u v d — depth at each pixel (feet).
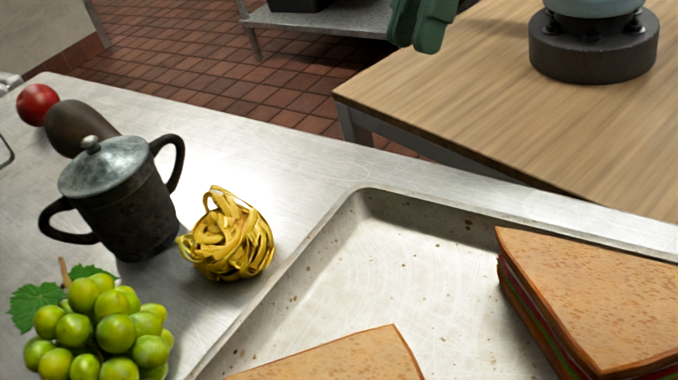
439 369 1.022
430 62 2.395
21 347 1.308
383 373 0.852
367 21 7.874
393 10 1.457
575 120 1.849
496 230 1.046
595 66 1.936
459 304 1.129
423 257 1.253
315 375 0.876
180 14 12.970
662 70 1.970
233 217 1.335
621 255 0.930
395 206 1.345
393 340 0.896
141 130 2.080
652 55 1.958
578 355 0.821
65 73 11.641
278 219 1.482
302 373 0.884
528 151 1.776
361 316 1.162
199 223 1.383
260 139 1.825
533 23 2.159
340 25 7.976
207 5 13.019
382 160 1.585
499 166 1.785
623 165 1.623
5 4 10.244
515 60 2.253
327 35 9.868
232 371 1.094
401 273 1.231
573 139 1.772
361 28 7.720
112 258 1.508
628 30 1.943
